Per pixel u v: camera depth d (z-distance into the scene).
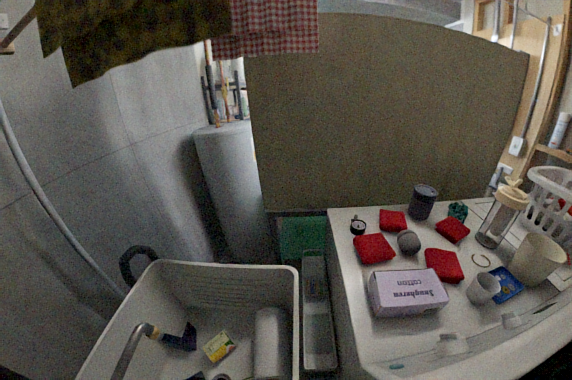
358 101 0.704
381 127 0.756
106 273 0.504
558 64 0.424
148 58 0.707
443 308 0.321
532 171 0.425
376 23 0.544
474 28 0.877
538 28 0.452
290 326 0.622
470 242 0.480
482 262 0.403
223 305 0.653
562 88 0.462
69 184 0.396
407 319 0.318
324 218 1.725
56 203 0.349
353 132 0.775
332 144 0.807
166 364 0.453
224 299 0.638
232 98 1.999
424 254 0.460
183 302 0.647
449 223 0.530
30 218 0.266
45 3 0.078
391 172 0.857
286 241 1.475
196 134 0.994
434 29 0.524
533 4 0.442
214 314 0.657
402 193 0.930
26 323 0.191
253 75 0.659
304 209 1.003
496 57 0.532
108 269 0.517
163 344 0.481
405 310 0.308
